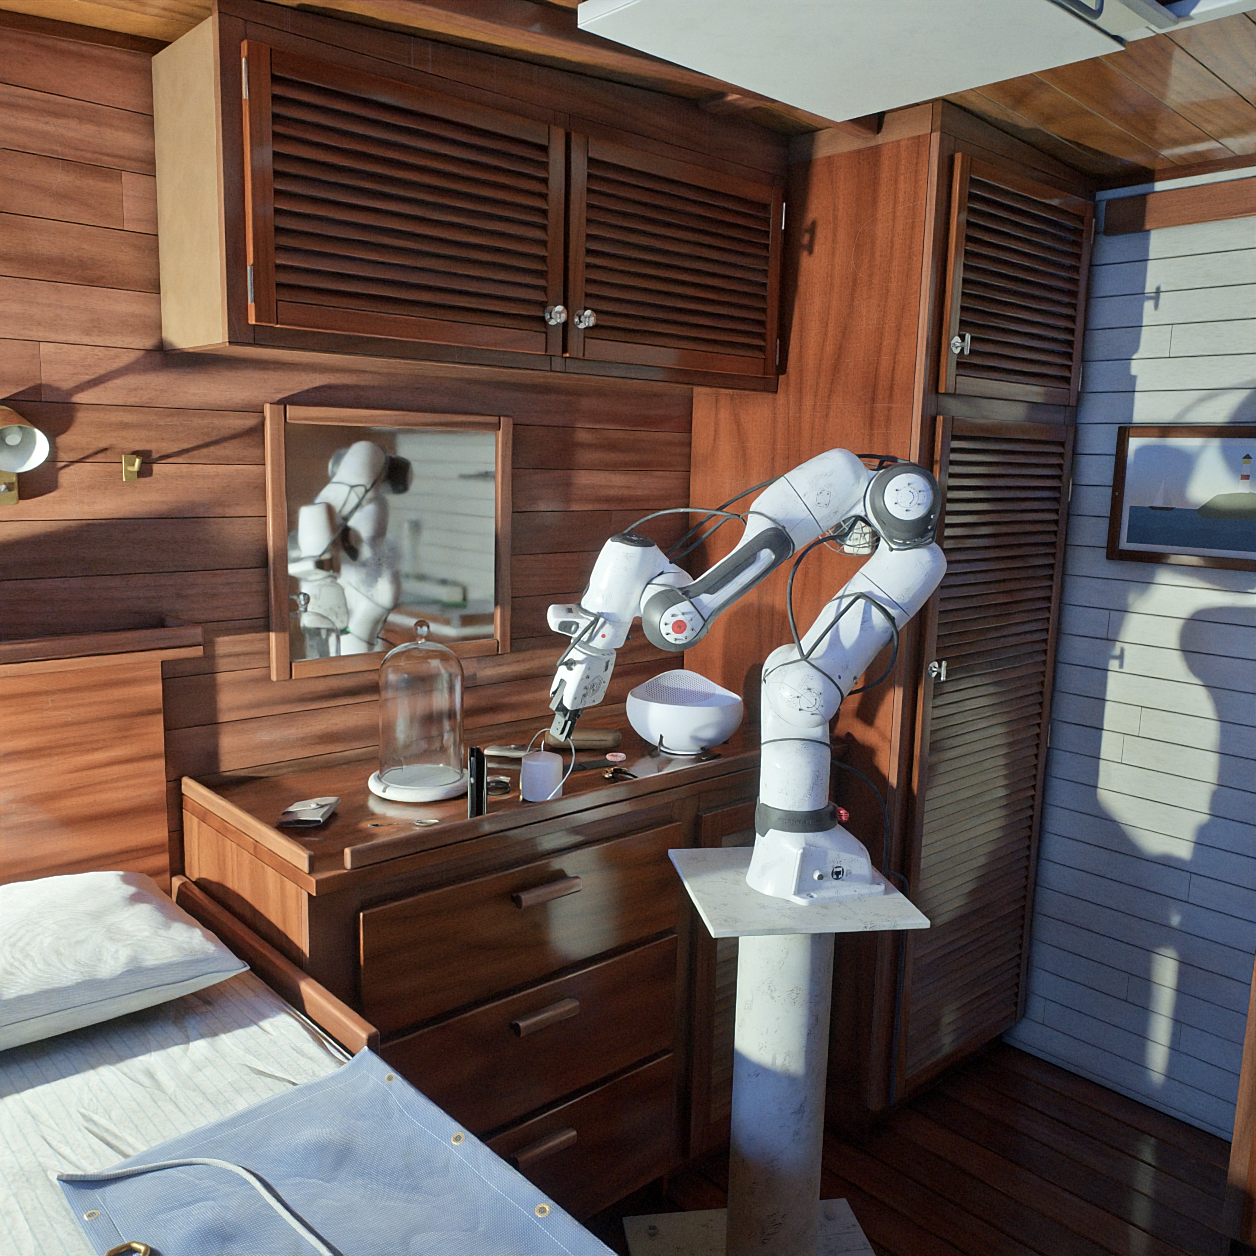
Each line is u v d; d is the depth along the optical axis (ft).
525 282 6.094
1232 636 7.585
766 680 5.708
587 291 6.392
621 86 6.441
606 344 6.539
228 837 5.607
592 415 7.710
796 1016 5.758
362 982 5.155
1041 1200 7.215
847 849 5.742
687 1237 6.727
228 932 5.493
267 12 5.023
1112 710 8.255
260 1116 4.015
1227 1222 6.473
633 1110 6.548
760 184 7.236
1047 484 7.966
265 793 6.111
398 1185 3.670
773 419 7.770
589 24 5.063
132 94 5.458
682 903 6.698
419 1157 3.815
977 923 8.159
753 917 5.443
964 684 7.572
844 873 5.747
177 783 6.073
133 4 5.008
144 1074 4.314
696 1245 6.661
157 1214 3.476
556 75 6.126
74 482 5.516
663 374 6.971
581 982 6.115
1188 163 7.499
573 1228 3.427
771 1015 5.777
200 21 5.247
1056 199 7.514
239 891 5.560
